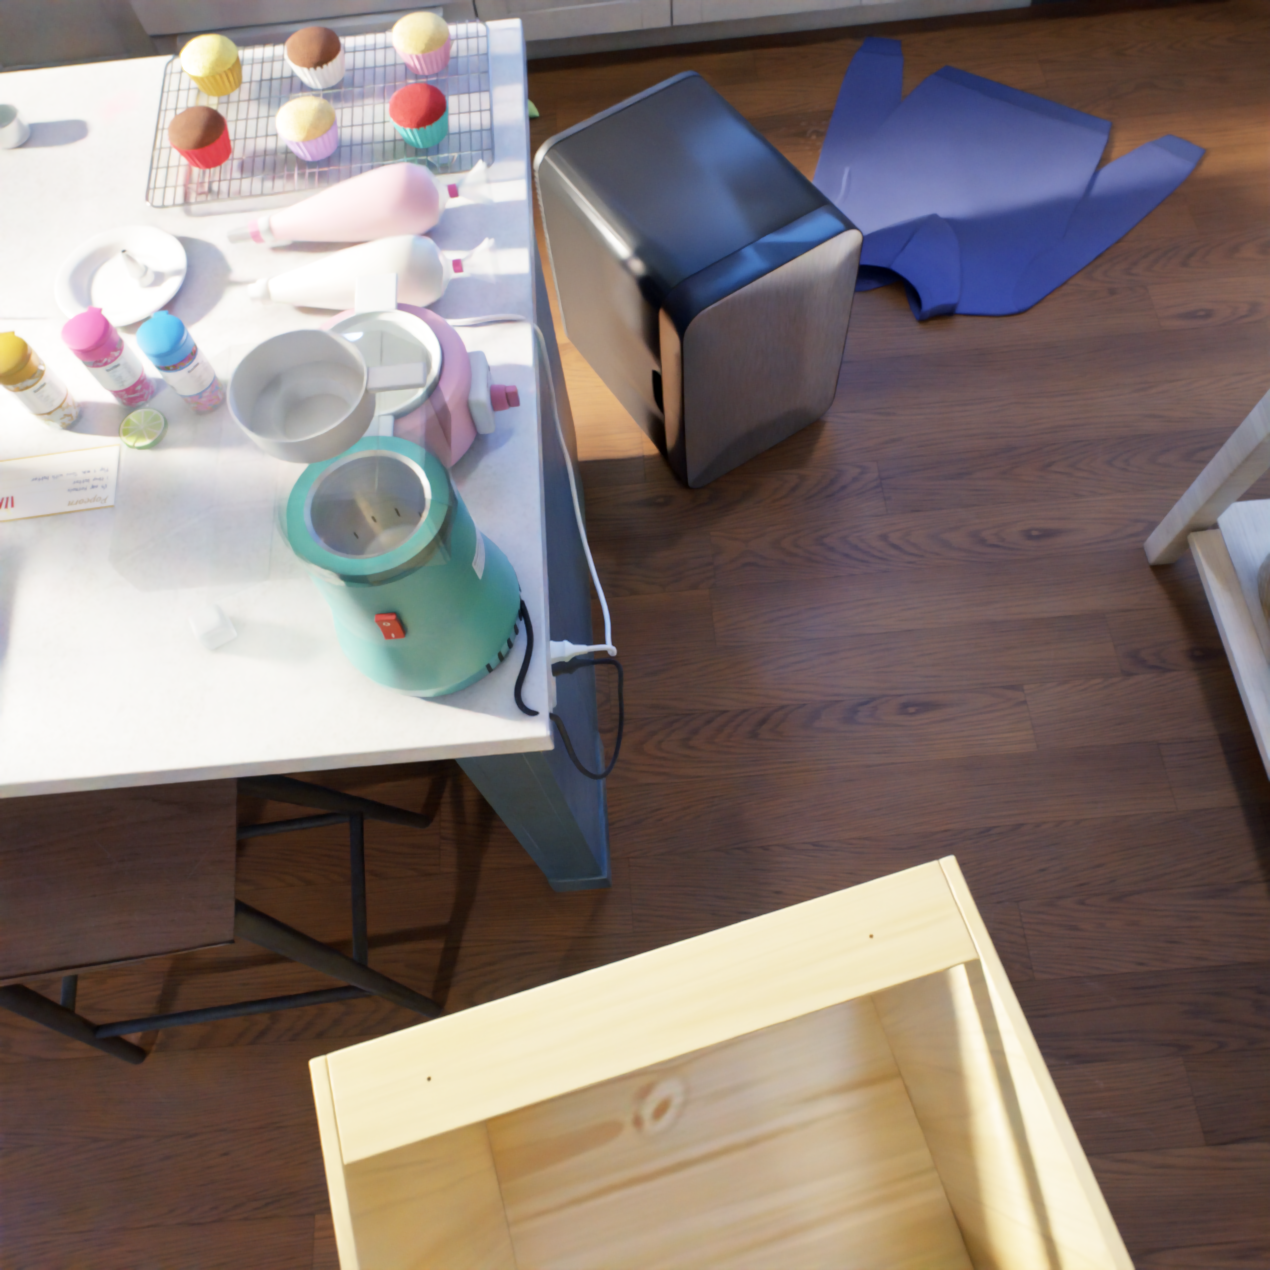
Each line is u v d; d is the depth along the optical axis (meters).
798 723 1.813
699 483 1.998
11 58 2.402
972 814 1.727
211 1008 1.481
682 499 2.017
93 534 0.978
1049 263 2.191
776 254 1.588
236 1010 1.475
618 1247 1.315
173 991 1.691
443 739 0.870
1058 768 1.750
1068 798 1.728
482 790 1.146
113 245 1.118
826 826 1.734
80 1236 1.551
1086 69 2.436
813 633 1.882
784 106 2.449
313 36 1.160
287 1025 1.657
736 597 1.922
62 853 1.125
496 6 2.362
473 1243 1.148
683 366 1.647
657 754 1.806
